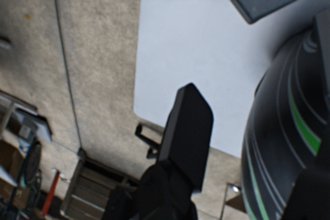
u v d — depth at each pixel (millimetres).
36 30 2020
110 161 3488
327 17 93
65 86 2494
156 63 562
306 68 315
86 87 2385
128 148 3013
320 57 87
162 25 484
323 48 88
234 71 506
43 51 2198
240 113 588
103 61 2040
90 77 2251
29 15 1914
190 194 125
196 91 143
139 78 617
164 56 540
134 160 3202
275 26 404
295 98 304
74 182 3430
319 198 58
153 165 121
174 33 488
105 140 3064
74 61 2159
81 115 2814
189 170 125
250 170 343
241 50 464
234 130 641
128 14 1628
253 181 335
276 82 344
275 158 303
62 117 3015
